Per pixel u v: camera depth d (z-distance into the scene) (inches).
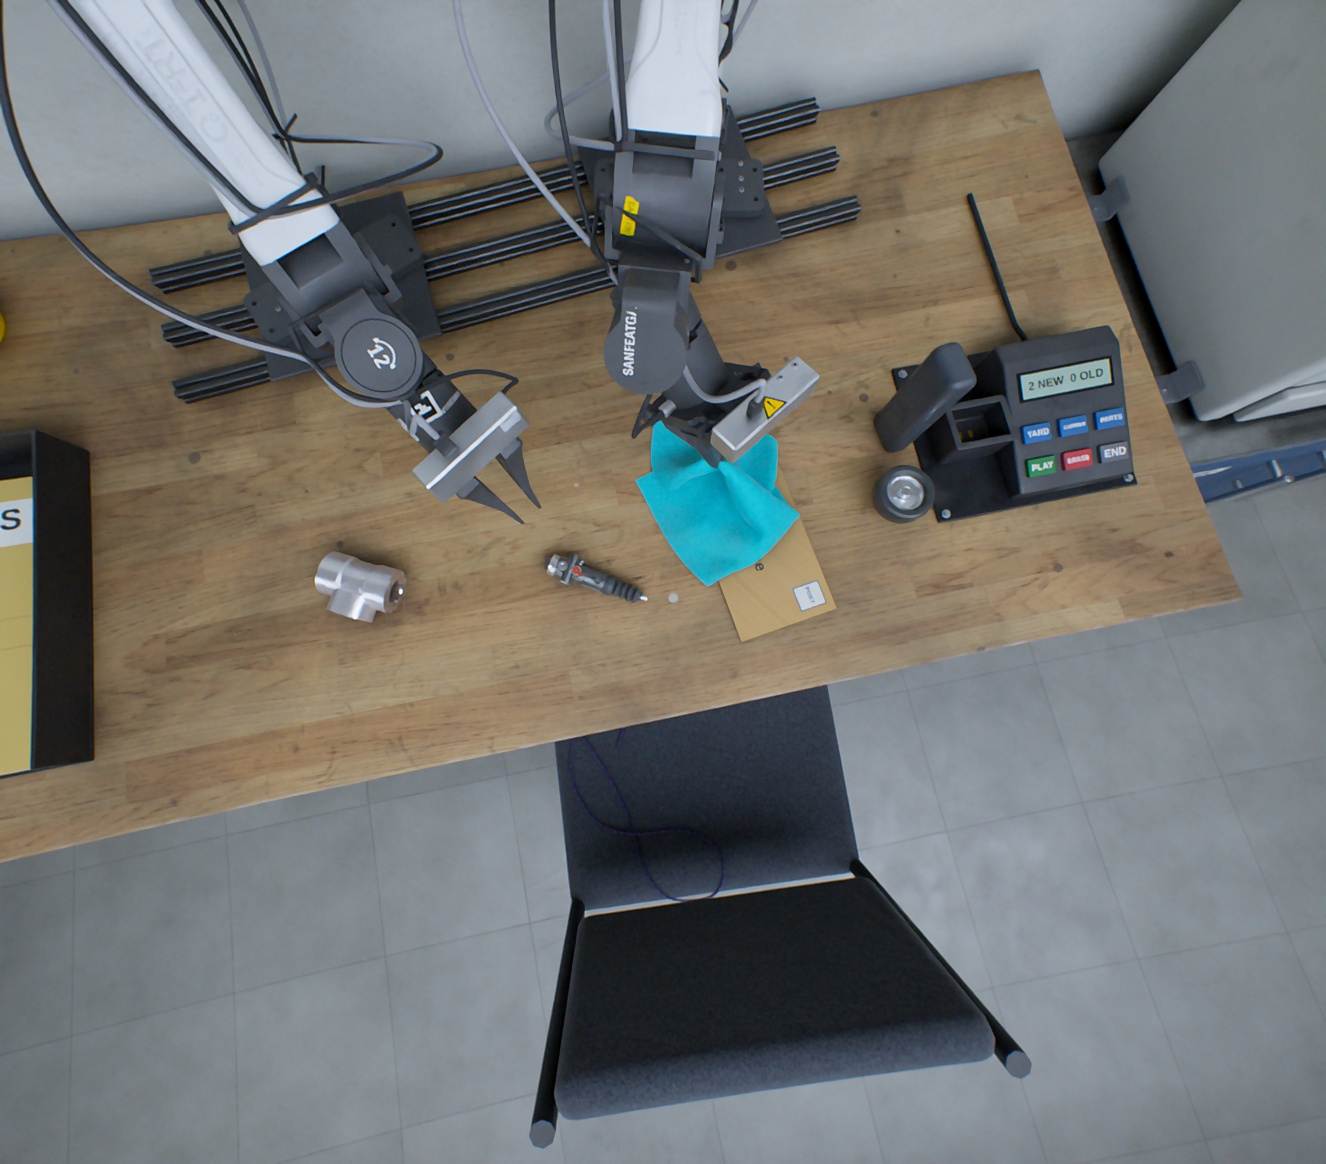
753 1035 21.05
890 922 26.41
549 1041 23.52
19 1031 49.44
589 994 24.23
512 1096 48.50
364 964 50.21
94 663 25.56
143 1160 47.83
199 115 14.89
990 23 29.15
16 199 28.14
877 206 29.81
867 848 51.98
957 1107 48.52
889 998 22.00
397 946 50.45
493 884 51.36
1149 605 26.15
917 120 30.72
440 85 26.49
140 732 25.04
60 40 22.83
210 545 26.52
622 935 28.00
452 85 26.58
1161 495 27.07
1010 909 51.15
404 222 28.38
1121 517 26.88
